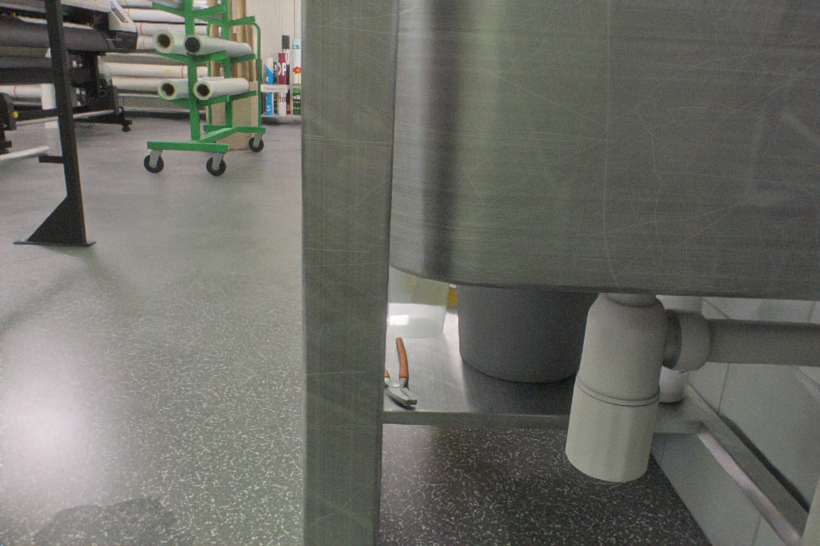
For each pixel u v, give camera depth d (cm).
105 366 154.6
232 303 198.5
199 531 102.2
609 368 56.3
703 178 29.7
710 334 56.9
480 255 31.0
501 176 29.6
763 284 31.6
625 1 27.1
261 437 128.5
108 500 108.2
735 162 29.5
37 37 479.6
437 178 30.3
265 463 120.2
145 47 742.0
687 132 29.0
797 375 84.5
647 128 28.9
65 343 165.7
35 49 565.3
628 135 29.0
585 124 28.8
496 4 27.1
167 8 397.0
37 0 532.4
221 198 347.5
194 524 103.6
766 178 29.8
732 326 57.5
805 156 29.4
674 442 119.3
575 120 28.7
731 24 27.4
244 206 331.1
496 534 104.7
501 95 28.3
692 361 56.6
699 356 56.3
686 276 31.4
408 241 32.3
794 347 57.0
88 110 604.7
